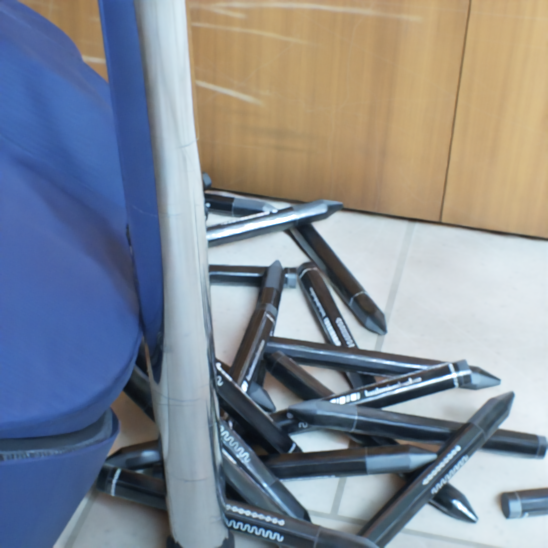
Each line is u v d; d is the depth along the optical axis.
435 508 0.524
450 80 0.654
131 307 0.406
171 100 0.344
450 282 0.668
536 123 0.656
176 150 0.354
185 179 0.361
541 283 0.670
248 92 0.686
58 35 0.601
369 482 0.536
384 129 0.679
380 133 0.681
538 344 0.624
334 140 0.690
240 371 0.542
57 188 0.456
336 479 0.537
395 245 0.698
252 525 0.477
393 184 0.696
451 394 0.588
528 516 0.517
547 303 0.655
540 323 0.639
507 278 0.673
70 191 0.460
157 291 0.383
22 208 0.413
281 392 0.585
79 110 0.467
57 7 0.685
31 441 0.317
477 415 0.528
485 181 0.681
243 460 0.500
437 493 0.516
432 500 0.518
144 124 0.347
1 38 0.454
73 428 0.335
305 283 0.647
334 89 0.673
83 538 0.503
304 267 0.654
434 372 0.534
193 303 0.388
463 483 0.537
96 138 0.468
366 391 0.533
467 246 0.700
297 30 0.659
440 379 0.532
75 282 0.385
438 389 0.534
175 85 0.342
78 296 0.379
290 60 0.669
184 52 0.339
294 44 0.664
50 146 0.460
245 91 0.686
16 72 0.454
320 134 0.690
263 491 0.494
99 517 0.513
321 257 0.665
